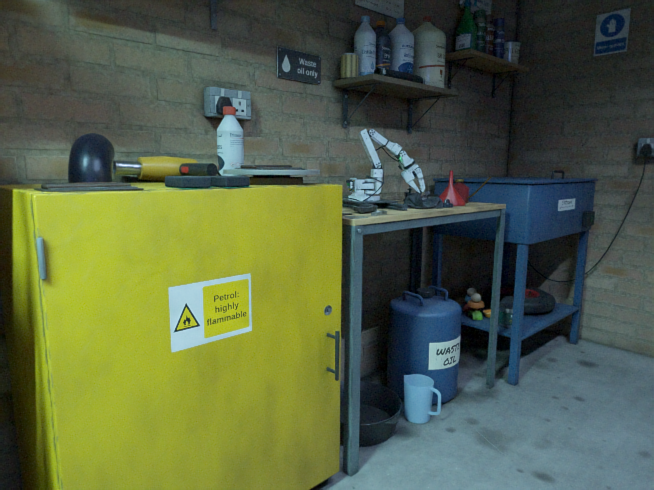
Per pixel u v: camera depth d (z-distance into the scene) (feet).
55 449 2.855
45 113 3.819
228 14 4.814
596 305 8.368
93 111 4.061
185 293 3.243
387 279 7.131
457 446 5.293
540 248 8.986
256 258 3.618
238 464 3.744
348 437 4.722
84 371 2.851
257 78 5.139
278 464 4.041
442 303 6.261
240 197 3.453
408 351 6.122
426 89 6.090
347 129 6.175
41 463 3.216
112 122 4.178
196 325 3.332
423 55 6.332
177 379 3.284
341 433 5.238
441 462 5.004
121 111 4.220
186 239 3.201
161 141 4.499
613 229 8.042
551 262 8.869
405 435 5.504
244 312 3.601
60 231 2.667
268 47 5.186
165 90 4.465
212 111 4.676
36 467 3.380
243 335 3.624
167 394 3.246
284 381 3.971
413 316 6.023
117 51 4.135
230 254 3.454
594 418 5.903
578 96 8.222
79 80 3.958
